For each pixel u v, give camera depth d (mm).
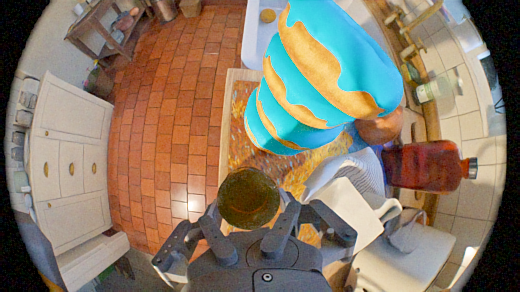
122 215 962
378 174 165
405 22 256
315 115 87
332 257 67
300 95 82
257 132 152
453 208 139
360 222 126
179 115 1101
